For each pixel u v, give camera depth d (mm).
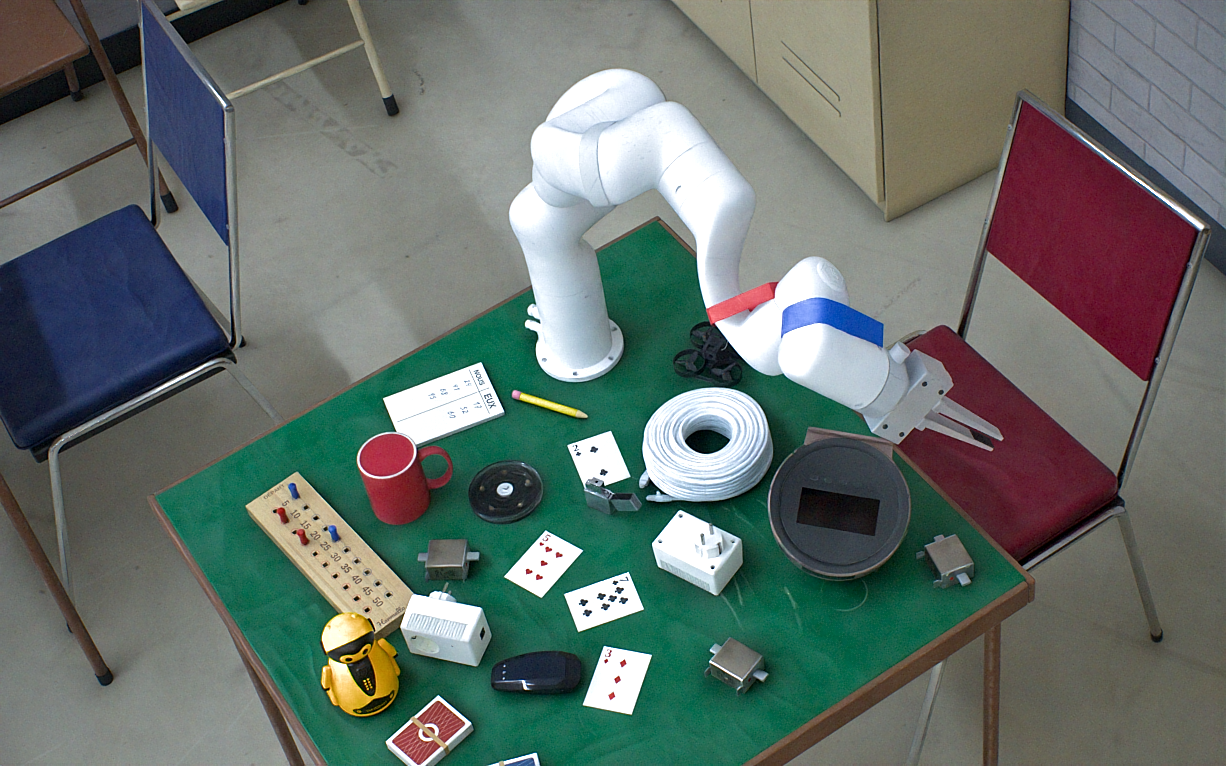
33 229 4334
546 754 2459
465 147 4332
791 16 3940
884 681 2473
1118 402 3640
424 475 2718
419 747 2471
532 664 2517
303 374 3946
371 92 4496
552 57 4496
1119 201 2828
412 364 2922
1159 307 2821
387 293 4066
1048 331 3774
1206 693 3224
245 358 3995
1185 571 3382
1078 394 3664
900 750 3226
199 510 2790
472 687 2538
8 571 3710
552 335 2823
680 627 2558
